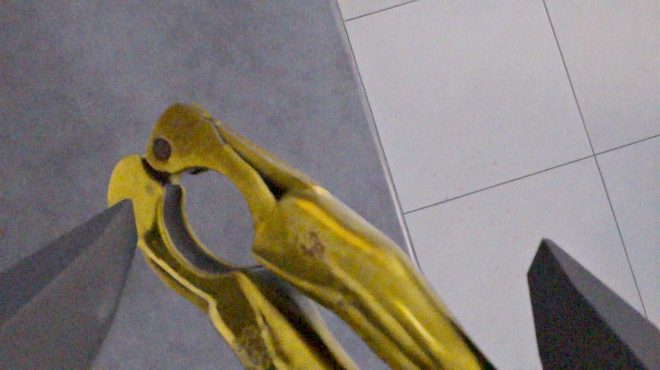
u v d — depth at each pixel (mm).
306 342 94
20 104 240
